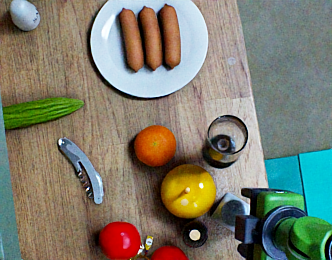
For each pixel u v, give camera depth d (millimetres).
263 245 892
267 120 2089
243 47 1190
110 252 1093
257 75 2106
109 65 1180
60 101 1157
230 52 1189
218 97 1180
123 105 1183
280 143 2080
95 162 1173
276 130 2084
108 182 1168
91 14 1203
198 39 1180
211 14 1197
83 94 1187
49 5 1207
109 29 1190
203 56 1172
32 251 1158
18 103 1188
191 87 1183
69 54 1196
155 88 1172
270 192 925
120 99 1184
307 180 1171
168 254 1092
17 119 1148
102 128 1179
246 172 1164
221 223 1095
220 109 1178
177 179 1091
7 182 682
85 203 1165
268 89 2100
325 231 803
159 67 1181
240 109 1177
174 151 1138
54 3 1207
